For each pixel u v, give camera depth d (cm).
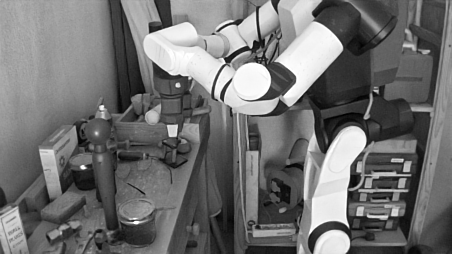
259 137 204.3
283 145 232.3
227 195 246.4
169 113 104.7
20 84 117.3
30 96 123.5
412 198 210.6
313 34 83.2
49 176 112.1
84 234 95.7
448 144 183.5
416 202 182.6
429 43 189.4
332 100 109.0
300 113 224.7
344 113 112.8
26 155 121.3
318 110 113.9
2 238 80.9
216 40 129.7
